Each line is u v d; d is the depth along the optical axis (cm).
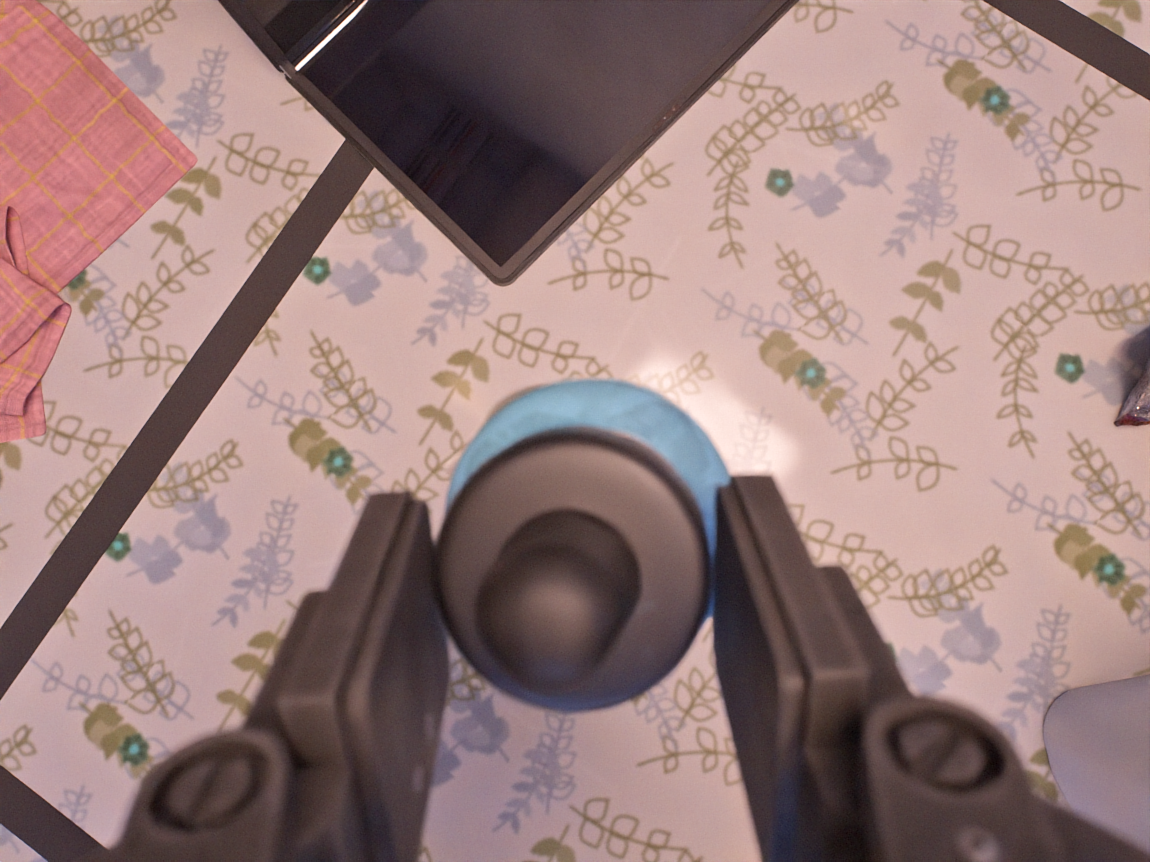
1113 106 45.7
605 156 45.4
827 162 45.9
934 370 44.7
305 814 7.1
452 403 45.2
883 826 6.1
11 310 45.6
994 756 6.9
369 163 46.5
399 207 46.3
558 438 10.4
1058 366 44.5
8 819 43.8
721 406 44.8
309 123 46.9
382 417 45.2
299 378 45.6
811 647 7.5
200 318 46.0
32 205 46.7
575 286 45.6
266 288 46.0
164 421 45.5
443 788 43.4
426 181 45.5
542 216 45.2
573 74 45.9
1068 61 46.0
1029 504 43.9
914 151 45.8
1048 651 43.2
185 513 45.0
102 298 46.3
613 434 11.1
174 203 46.6
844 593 9.5
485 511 10.5
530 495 10.4
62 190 46.7
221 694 44.1
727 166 46.0
